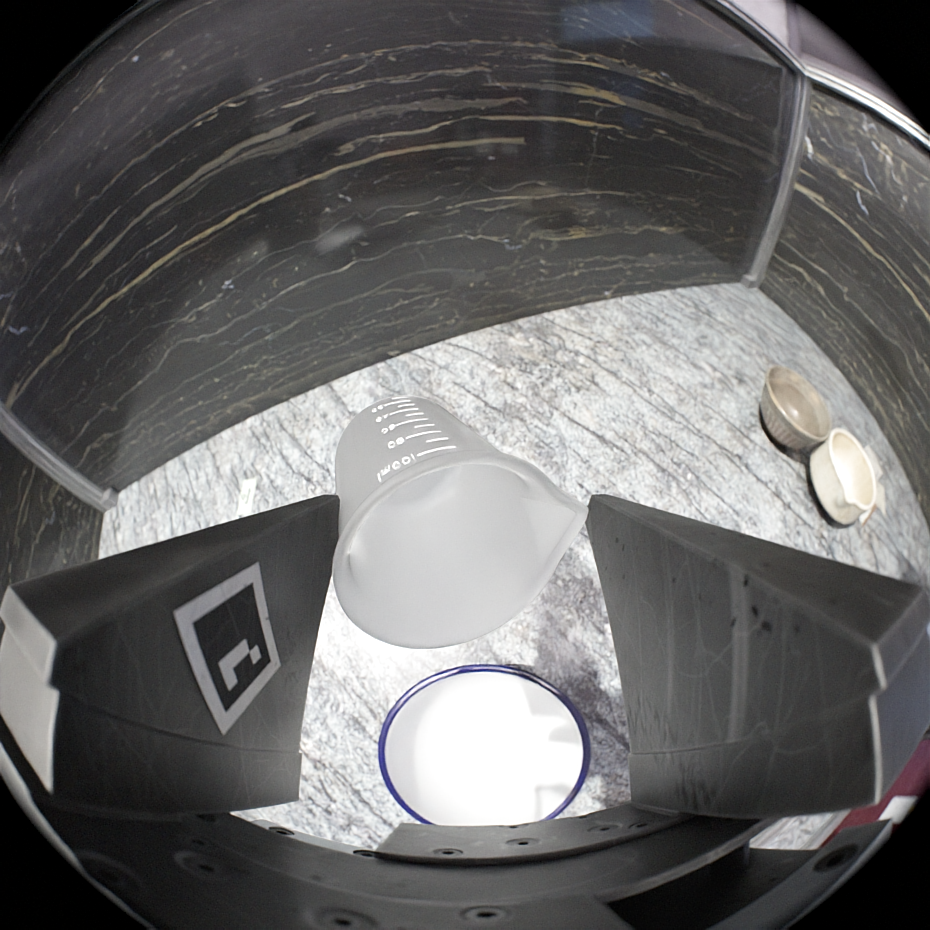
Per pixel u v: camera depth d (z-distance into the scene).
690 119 0.228
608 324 0.480
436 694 0.237
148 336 0.271
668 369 0.424
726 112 0.201
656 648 0.054
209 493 0.390
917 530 0.200
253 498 0.379
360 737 0.236
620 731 0.218
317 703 0.253
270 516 0.069
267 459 0.408
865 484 0.235
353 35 0.108
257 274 0.295
